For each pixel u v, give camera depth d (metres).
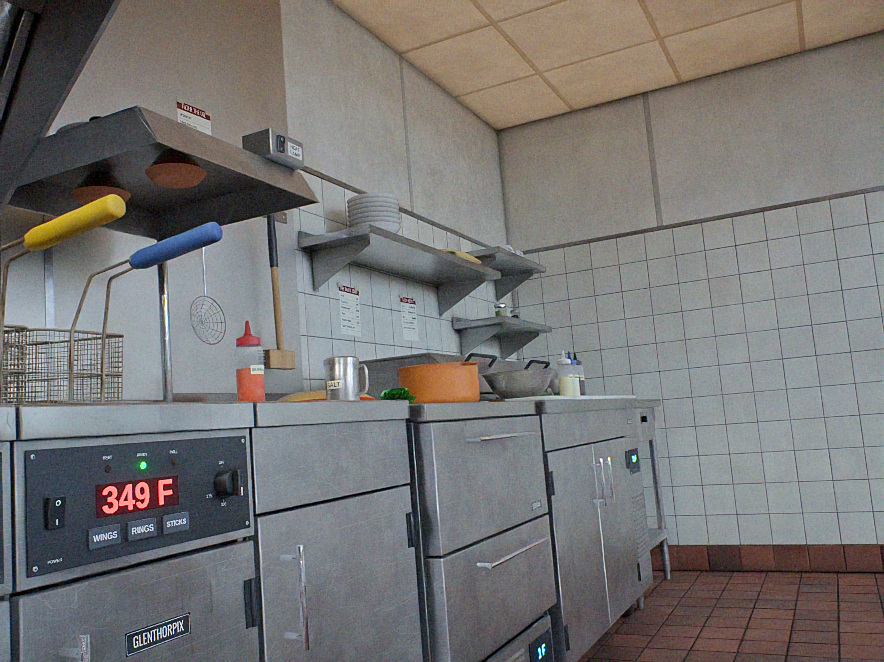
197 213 1.968
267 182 1.635
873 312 3.814
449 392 2.138
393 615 1.529
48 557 0.888
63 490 0.915
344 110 3.202
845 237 3.891
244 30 2.667
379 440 1.562
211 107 2.468
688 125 4.273
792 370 3.960
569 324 4.505
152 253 1.170
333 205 3.040
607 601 2.668
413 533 1.624
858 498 3.792
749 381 4.049
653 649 2.824
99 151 1.435
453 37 3.593
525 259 4.111
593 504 2.660
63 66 1.487
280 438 1.286
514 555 1.877
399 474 1.615
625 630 3.096
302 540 1.305
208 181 1.819
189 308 2.274
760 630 2.951
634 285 4.350
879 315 3.802
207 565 1.107
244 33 2.665
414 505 1.675
